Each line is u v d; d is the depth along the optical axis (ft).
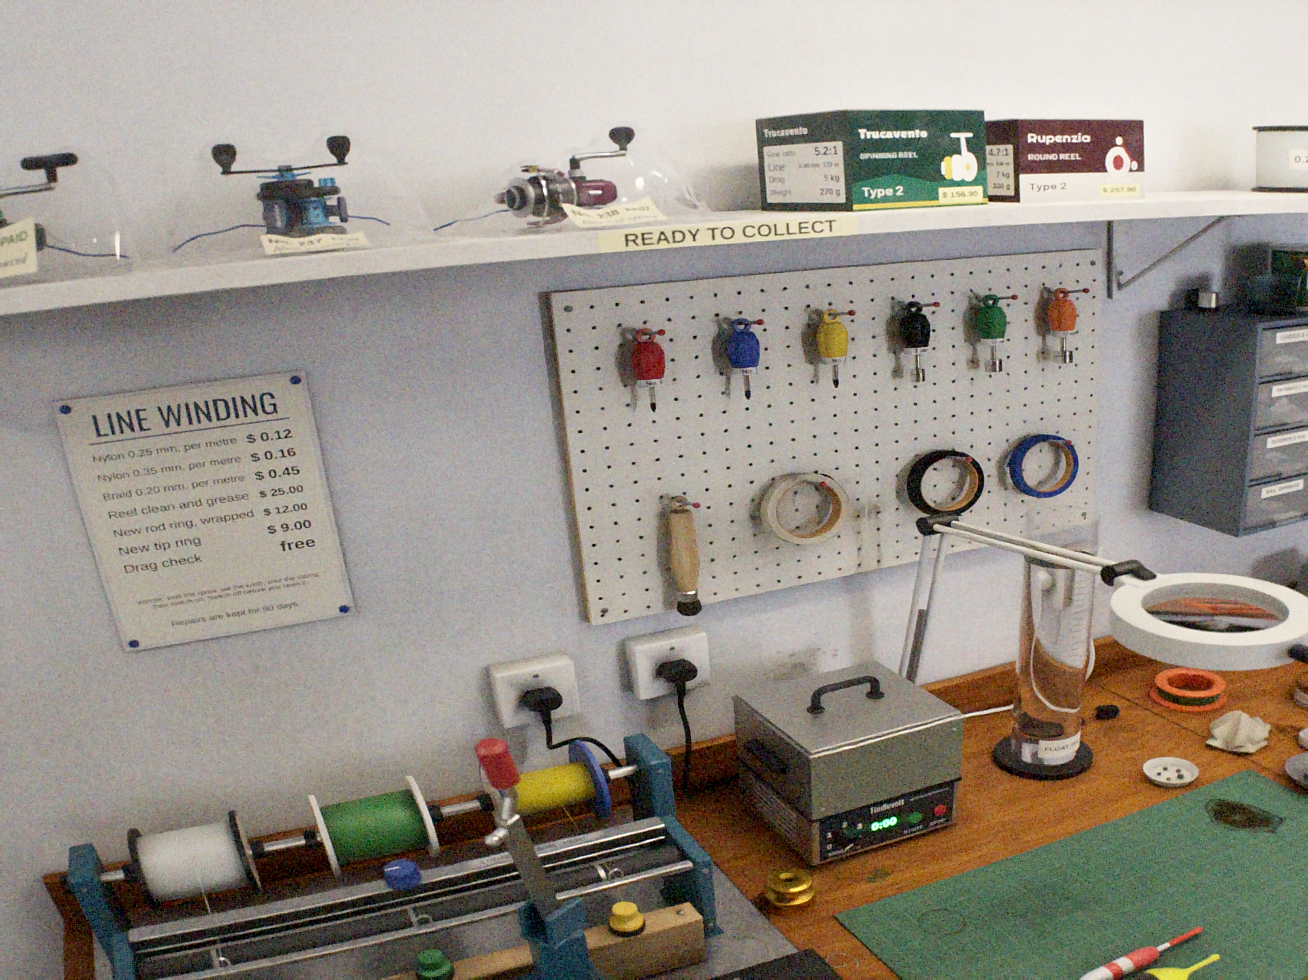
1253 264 4.792
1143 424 4.812
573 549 3.963
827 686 3.878
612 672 4.181
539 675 3.948
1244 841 3.706
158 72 2.994
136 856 3.168
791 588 4.365
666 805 3.812
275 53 3.098
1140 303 4.597
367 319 3.452
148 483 3.332
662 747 4.377
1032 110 4.111
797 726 3.789
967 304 4.186
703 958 3.295
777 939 3.388
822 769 3.643
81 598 3.372
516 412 3.729
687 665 4.084
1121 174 3.568
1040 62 4.060
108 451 3.258
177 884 3.202
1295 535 5.484
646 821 3.506
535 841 4.029
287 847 3.428
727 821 4.159
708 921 3.404
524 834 2.685
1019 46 4.005
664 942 3.212
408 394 3.575
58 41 2.861
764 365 3.944
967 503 4.349
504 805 2.648
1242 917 3.286
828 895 3.655
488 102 3.376
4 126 2.882
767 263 3.899
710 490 4.018
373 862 3.974
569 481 3.853
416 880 3.199
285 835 3.831
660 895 3.663
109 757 3.555
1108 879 3.584
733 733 4.459
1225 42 4.369
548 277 3.626
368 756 3.914
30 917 3.605
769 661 4.437
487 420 3.700
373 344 3.484
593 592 3.971
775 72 3.688
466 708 4.001
